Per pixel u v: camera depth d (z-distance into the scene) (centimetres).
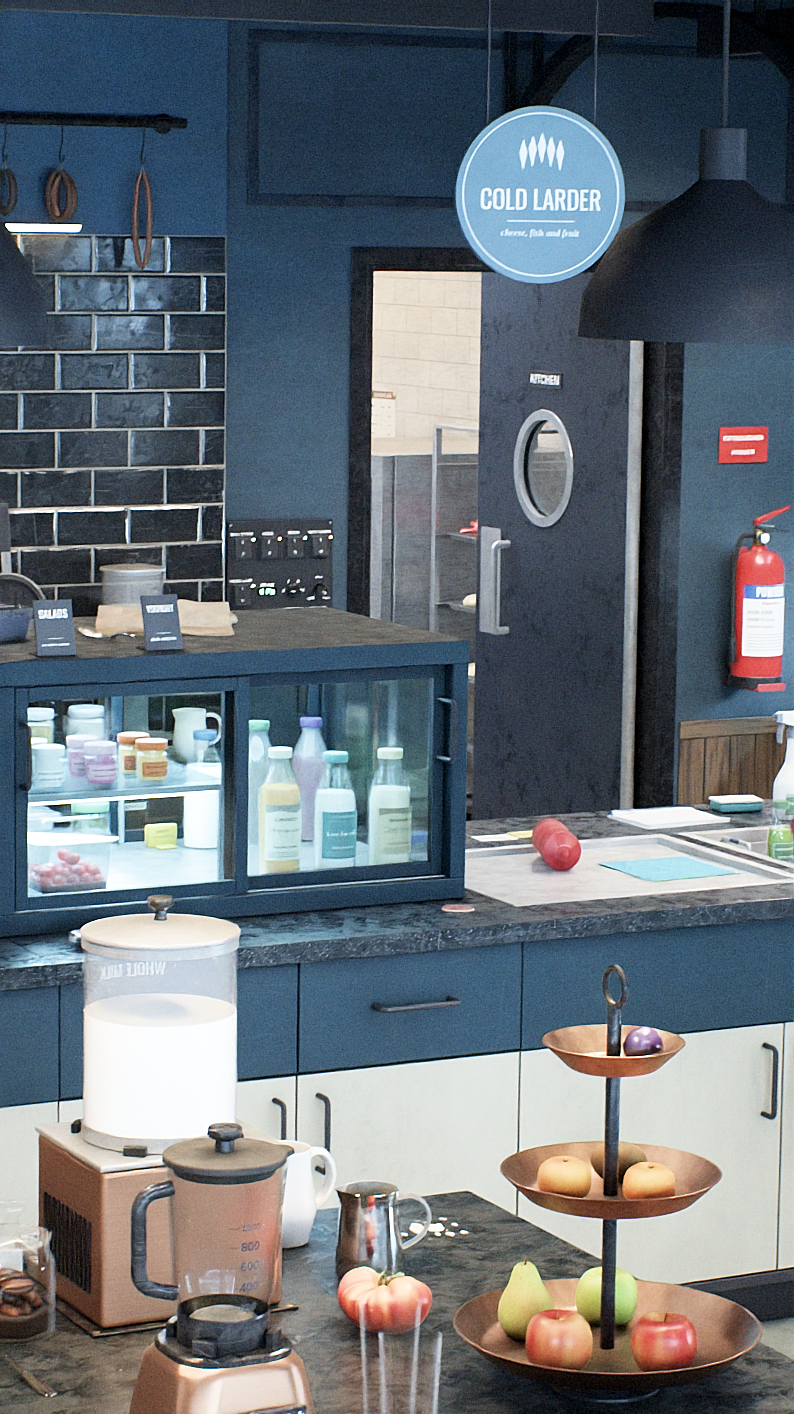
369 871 685.7
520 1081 677.7
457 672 685.7
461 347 1289.6
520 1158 406.6
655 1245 696.8
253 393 926.5
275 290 925.6
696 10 855.4
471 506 1194.7
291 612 729.8
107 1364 408.7
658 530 989.7
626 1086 688.9
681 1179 405.7
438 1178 671.9
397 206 938.2
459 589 1196.6
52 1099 632.2
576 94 959.5
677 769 1002.3
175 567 911.9
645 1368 393.1
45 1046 630.2
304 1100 656.3
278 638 684.3
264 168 919.7
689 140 977.8
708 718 1004.9
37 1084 630.5
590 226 705.8
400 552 1184.4
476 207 699.9
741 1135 703.0
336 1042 657.4
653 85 970.3
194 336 906.1
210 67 899.4
